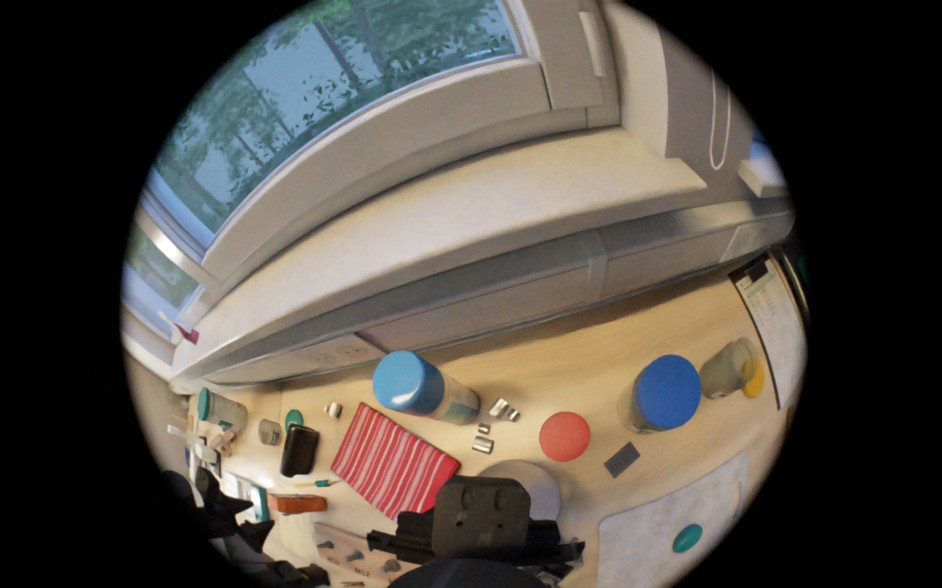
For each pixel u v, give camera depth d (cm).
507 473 31.7
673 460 25.1
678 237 22.2
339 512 36.8
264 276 32.2
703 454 22.9
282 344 35.2
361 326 31.0
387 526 33.6
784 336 20.2
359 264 23.4
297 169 21.5
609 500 26.3
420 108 19.0
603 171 19.2
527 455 34.1
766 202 16.9
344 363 39.6
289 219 26.8
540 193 20.1
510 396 39.4
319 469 42.8
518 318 33.8
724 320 30.2
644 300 38.5
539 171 21.6
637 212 18.2
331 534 32.4
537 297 29.9
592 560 21.6
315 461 44.0
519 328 44.1
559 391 37.2
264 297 28.9
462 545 9.1
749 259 31.0
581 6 8.8
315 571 26.8
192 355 37.4
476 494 10.4
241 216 23.9
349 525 35.0
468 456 36.7
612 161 19.5
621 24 8.5
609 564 19.5
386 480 37.3
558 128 23.5
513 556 8.6
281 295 27.0
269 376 45.1
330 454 43.9
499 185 22.2
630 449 28.2
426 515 15.5
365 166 23.5
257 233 27.0
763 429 17.1
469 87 17.6
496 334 45.0
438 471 35.0
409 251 21.7
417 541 14.3
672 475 23.9
